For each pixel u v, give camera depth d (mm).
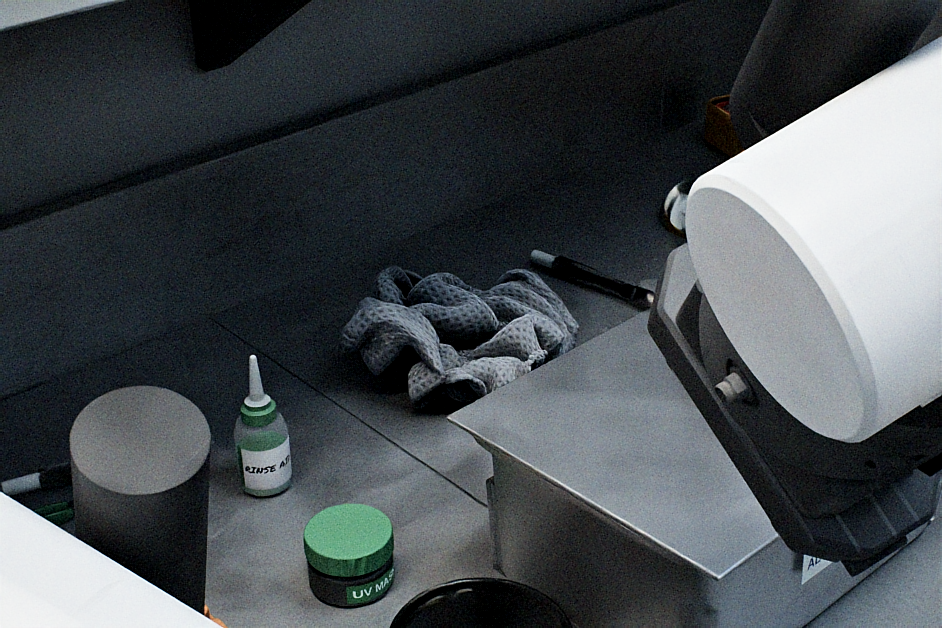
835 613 748
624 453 700
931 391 306
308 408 914
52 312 929
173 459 366
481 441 717
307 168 1022
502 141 1140
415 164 1088
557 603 740
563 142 1188
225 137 1009
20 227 891
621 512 661
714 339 421
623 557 683
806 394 321
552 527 717
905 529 483
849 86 348
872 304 286
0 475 859
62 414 912
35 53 894
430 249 1093
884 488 486
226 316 1013
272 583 774
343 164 1042
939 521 810
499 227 1122
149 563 379
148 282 969
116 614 336
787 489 481
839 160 296
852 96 313
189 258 984
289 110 1037
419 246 1097
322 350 973
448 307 935
